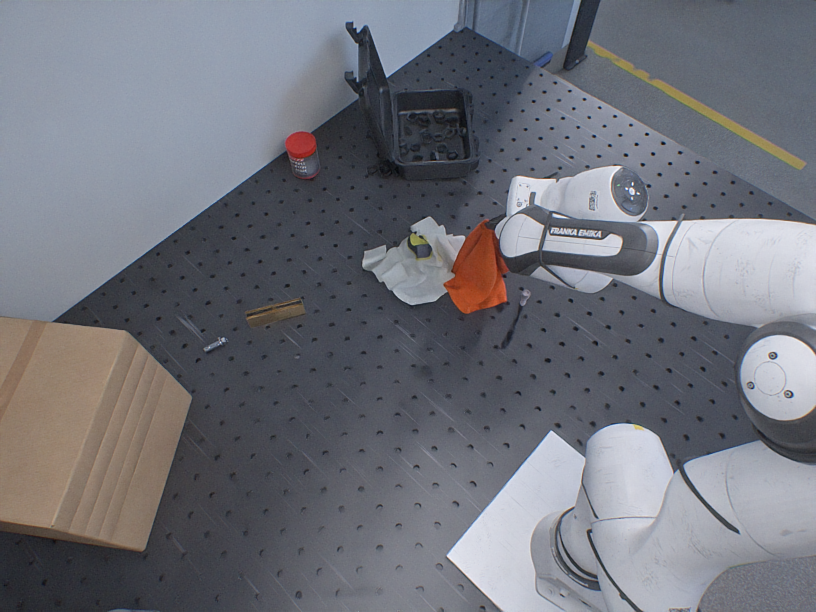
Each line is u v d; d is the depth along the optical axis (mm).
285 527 1052
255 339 1241
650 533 620
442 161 1385
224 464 1111
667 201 1397
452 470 1095
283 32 1260
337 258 1339
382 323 1253
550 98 1581
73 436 825
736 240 549
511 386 1175
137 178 1210
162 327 1261
